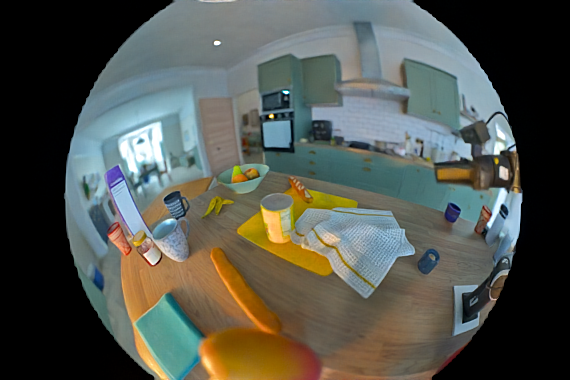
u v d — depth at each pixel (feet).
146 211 2.272
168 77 4.197
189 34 1.746
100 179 4.489
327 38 3.807
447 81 1.519
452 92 1.636
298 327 0.543
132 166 12.137
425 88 2.464
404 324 0.397
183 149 18.674
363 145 4.658
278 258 0.994
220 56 5.079
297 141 6.021
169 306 0.472
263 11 1.830
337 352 0.378
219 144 9.204
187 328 0.390
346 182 5.476
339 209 1.434
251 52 5.572
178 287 0.668
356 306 0.613
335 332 0.492
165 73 3.755
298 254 1.009
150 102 6.596
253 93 15.203
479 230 0.606
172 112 14.129
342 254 0.928
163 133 14.460
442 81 1.711
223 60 5.757
